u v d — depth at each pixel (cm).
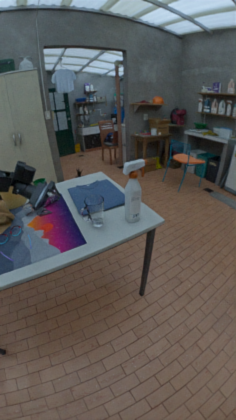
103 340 84.0
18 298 107.9
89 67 363.0
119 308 103.1
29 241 60.6
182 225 174.4
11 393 49.5
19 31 124.7
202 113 269.4
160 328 88.0
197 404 44.4
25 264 50.7
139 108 268.9
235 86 189.0
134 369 67.5
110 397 54.2
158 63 235.4
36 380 59.5
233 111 205.5
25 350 74.8
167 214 193.7
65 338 84.6
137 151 301.2
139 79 238.9
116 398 53.6
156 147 332.7
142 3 125.7
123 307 103.6
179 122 296.5
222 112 219.9
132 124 279.3
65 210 78.5
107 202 80.7
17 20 114.3
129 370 67.2
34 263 51.3
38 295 111.7
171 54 234.5
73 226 67.8
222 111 219.1
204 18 137.0
